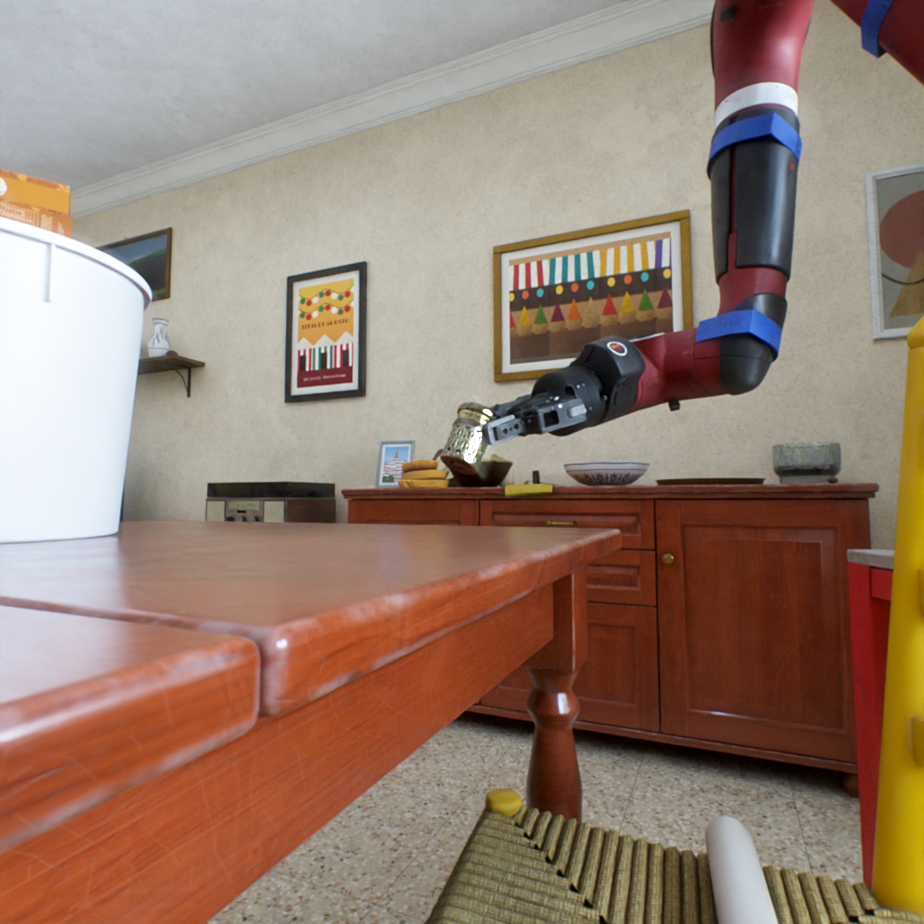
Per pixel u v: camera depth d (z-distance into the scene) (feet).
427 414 8.688
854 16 1.697
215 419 10.453
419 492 6.895
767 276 2.064
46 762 0.370
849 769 5.053
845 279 6.596
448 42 8.188
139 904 0.646
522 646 1.879
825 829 4.626
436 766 5.726
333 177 9.708
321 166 9.828
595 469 6.480
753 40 2.125
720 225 2.167
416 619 0.817
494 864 1.787
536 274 8.081
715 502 5.630
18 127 10.044
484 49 8.317
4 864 0.528
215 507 8.454
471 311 8.499
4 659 0.464
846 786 5.162
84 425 1.881
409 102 9.065
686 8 7.392
